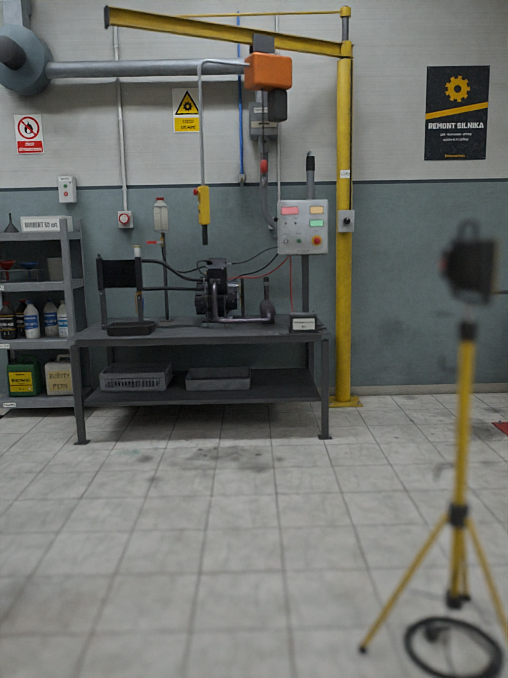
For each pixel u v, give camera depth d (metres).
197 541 2.192
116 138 3.760
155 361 4.041
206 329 3.377
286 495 2.564
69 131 3.749
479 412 3.674
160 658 1.584
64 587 1.916
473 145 3.788
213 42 3.658
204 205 3.253
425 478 2.709
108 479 2.771
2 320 3.719
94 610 1.795
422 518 2.334
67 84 3.695
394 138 3.779
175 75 3.587
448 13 3.640
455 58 3.690
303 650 1.604
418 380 4.086
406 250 3.915
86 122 3.740
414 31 3.658
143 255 3.903
